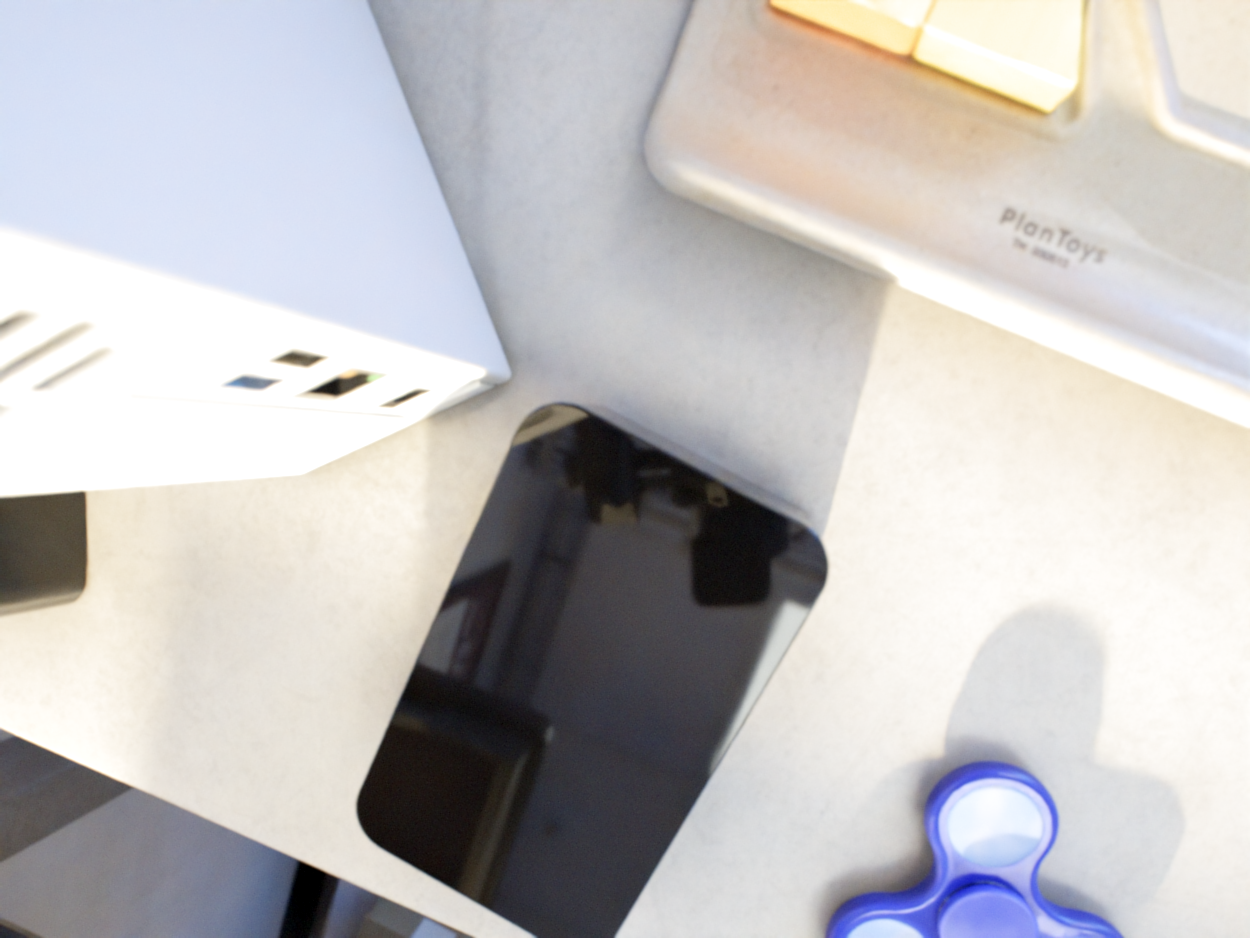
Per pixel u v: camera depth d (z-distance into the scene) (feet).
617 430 0.508
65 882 2.251
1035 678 0.603
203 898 3.137
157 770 0.787
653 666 0.540
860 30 0.486
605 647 0.544
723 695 0.536
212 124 0.304
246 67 0.349
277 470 0.612
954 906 0.602
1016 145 0.500
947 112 0.503
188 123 0.288
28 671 0.790
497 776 0.584
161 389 0.348
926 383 0.570
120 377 0.308
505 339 0.621
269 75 0.369
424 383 0.529
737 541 0.509
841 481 0.597
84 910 2.391
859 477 0.593
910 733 0.631
